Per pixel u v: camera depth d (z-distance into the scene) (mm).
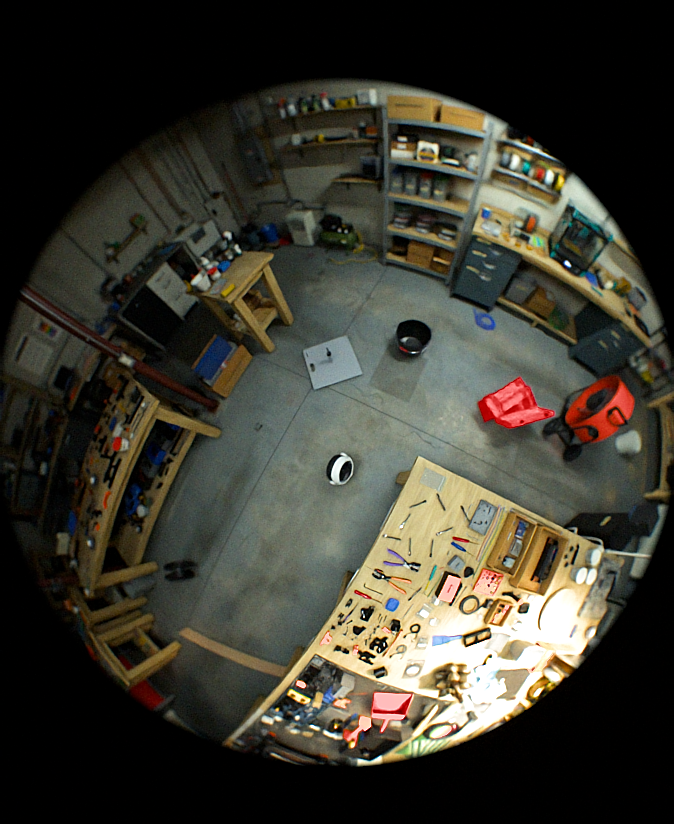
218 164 1784
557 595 634
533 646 524
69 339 1523
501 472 1565
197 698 1158
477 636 669
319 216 2413
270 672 1200
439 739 426
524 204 1083
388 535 917
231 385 2125
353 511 1668
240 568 1641
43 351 1227
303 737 550
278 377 2113
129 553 1502
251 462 1904
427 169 1289
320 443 1864
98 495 1079
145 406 1200
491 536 835
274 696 692
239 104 828
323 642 792
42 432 1457
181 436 1755
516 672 518
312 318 2272
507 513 851
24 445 1153
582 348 1483
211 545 1730
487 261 1475
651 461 1130
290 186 2039
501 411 1494
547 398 1654
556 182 639
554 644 529
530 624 637
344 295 2311
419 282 2236
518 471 1538
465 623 726
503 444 1624
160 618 1533
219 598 1572
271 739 505
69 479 1975
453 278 2201
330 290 2366
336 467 1501
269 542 1681
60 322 590
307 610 1473
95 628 905
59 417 1484
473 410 1748
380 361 2004
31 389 1140
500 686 483
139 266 1953
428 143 886
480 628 700
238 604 1541
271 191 2183
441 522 897
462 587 789
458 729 446
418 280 2247
